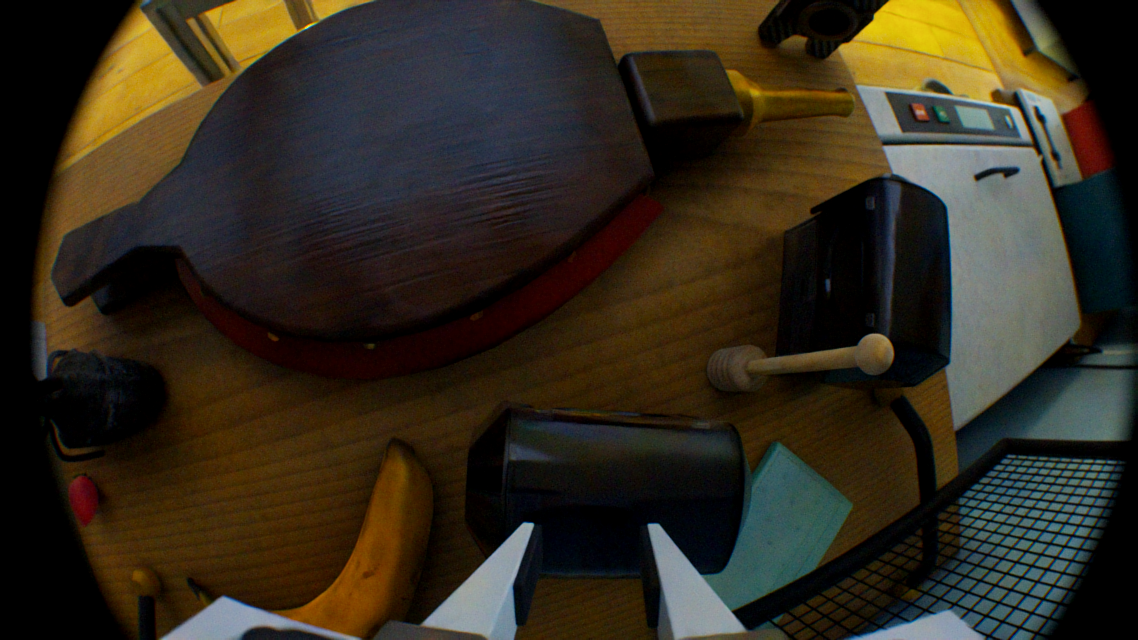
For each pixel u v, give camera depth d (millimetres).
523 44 183
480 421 210
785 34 252
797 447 236
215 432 184
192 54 353
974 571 232
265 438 190
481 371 212
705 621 68
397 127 170
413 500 179
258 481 186
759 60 259
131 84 860
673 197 237
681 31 251
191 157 152
